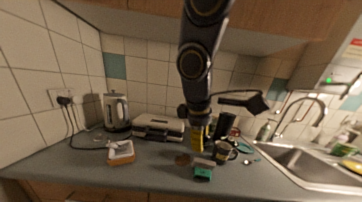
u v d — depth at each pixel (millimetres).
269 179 442
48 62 413
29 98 373
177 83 746
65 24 455
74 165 379
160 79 738
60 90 460
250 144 719
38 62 385
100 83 697
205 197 356
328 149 826
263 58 674
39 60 387
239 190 373
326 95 760
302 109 805
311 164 694
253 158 572
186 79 139
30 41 358
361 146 807
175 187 351
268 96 771
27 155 386
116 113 599
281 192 388
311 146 837
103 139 542
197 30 102
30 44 359
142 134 593
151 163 438
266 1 345
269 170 496
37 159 382
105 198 379
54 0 415
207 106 171
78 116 545
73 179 335
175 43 645
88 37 570
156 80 741
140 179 362
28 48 356
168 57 682
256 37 450
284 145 784
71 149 453
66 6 420
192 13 92
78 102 523
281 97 772
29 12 348
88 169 371
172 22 427
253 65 691
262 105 145
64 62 469
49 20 401
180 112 208
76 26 501
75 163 388
